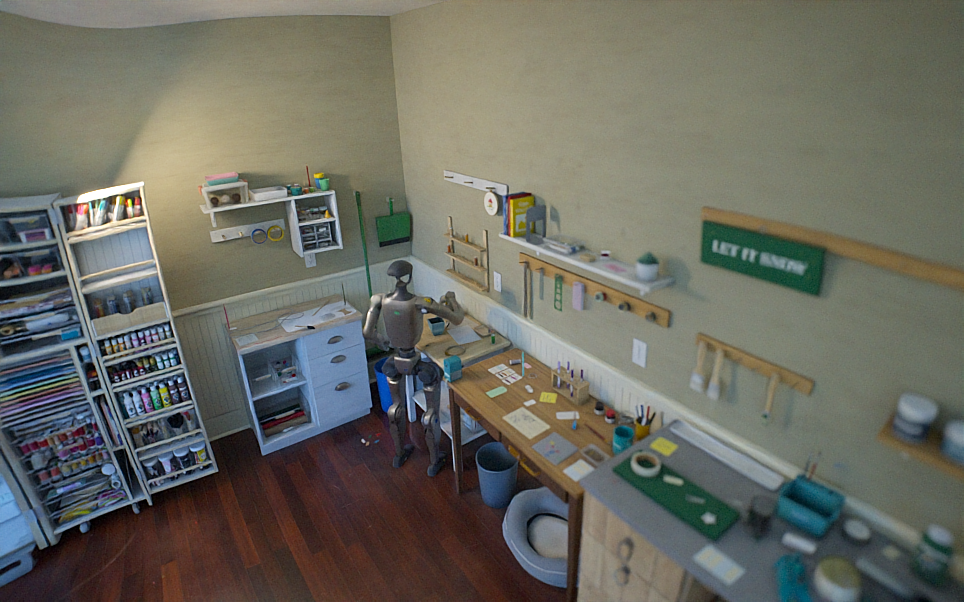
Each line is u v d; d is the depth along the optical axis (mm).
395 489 2948
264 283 3327
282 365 3381
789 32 1394
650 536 1535
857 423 1477
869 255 1346
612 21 1906
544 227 2465
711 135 1690
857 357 1447
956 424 1193
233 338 3025
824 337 1526
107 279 2398
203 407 3302
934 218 1192
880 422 1411
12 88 2301
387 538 2627
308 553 2530
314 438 3389
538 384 2570
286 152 3185
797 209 1514
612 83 1974
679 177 1826
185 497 2852
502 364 2755
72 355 2307
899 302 1311
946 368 1237
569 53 2119
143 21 2334
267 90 3021
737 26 1523
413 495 2902
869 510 1460
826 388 1550
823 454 1593
